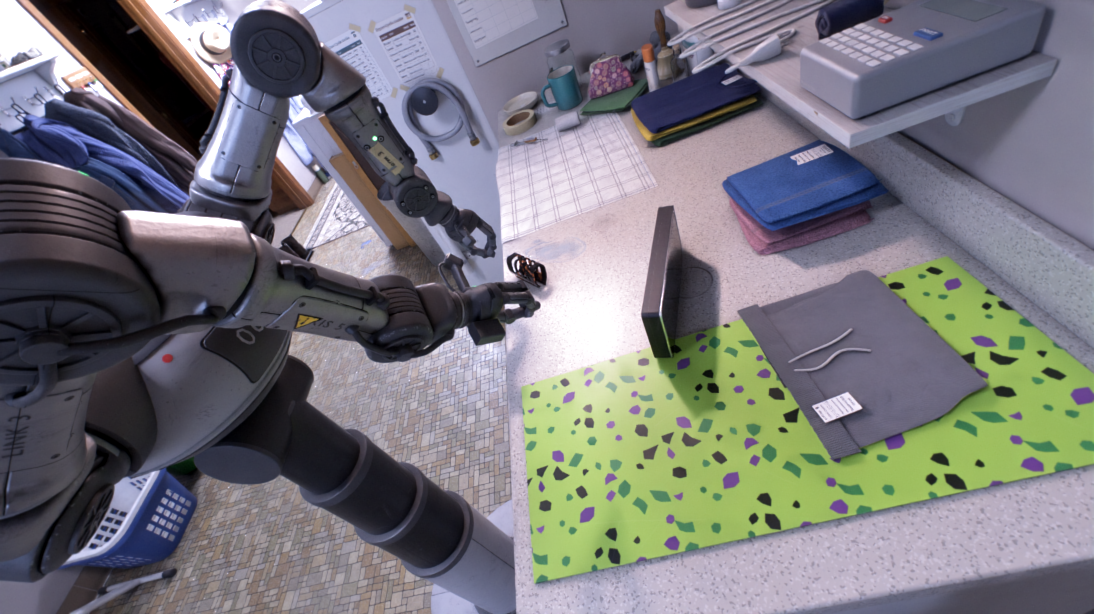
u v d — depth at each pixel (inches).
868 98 17.26
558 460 22.66
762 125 35.92
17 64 84.20
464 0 53.55
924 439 17.53
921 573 15.13
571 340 27.98
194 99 235.14
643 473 20.66
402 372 84.49
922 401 18.20
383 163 23.54
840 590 15.59
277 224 166.50
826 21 22.12
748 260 27.06
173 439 16.23
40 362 7.94
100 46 163.09
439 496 31.44
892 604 17.81
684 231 30.89
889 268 23.23
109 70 166.14
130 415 14.64
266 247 11.10
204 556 72.08
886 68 16.61
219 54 140.67
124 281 8.26
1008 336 18.89
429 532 29.95
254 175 21.55
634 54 55.41
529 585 19.37
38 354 7.80
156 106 177.54
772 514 17.71
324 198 166.79
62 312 7.89
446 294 16.89
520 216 40.14
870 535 16.29
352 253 126.73
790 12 26.71
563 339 28.28
